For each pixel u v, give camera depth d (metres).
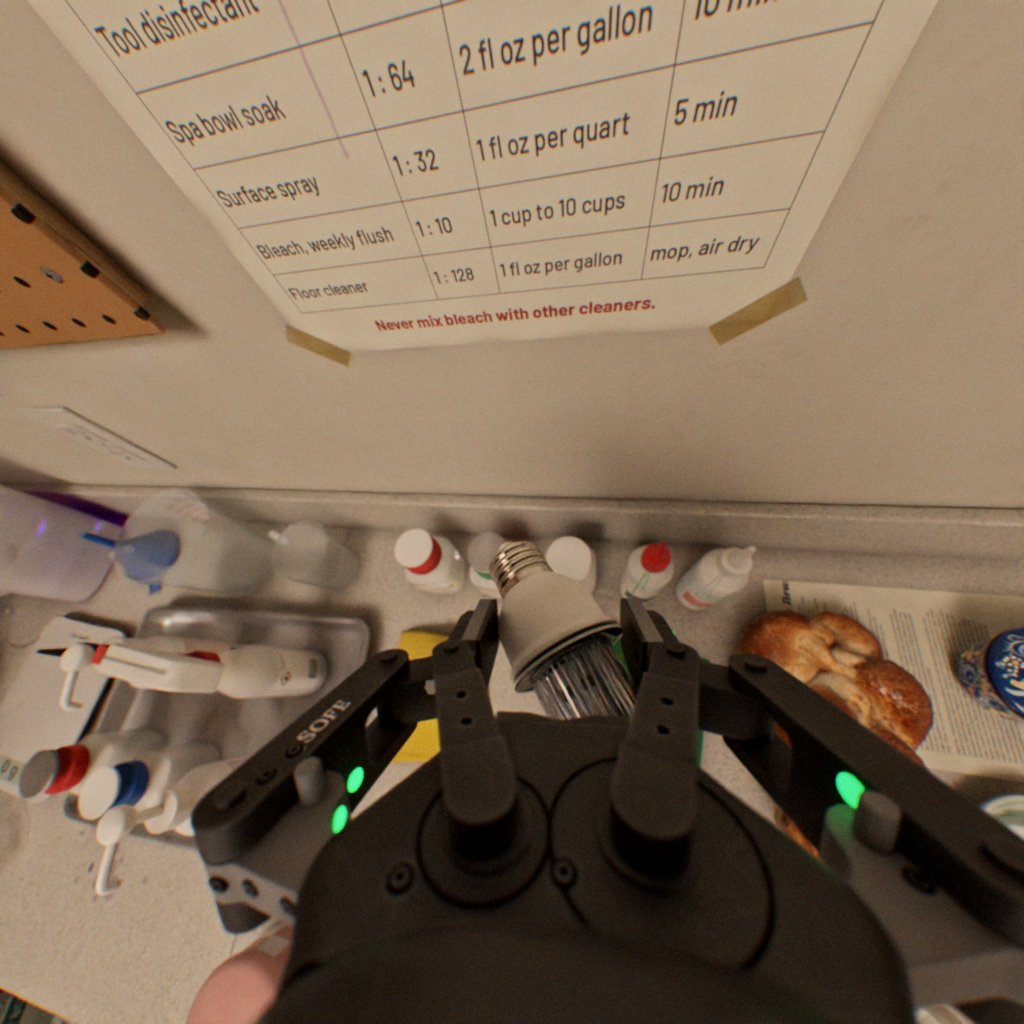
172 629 0.552
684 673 0.096
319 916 0.051
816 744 0.074
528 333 0.218
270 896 0.063
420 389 0.280
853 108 0.122
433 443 0.347
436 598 0.493
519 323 0.213
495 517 0.451
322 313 0.223
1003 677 0.311
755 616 0.413
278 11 0.118
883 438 0.267
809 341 0.204
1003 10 0.104
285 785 0.073
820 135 0.129
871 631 0.387
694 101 0.125
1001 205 0.142
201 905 0.415
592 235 0.166
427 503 0.443
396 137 0.143
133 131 0.154
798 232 0.156
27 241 0.181
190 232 0.191
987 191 0.139
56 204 0.186
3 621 0.627
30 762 0.397
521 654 0.135
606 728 0.081
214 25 0.123
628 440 0.306
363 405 0.307
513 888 0.053
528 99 0.129
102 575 0.611
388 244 0.181
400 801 0.067
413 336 0.231
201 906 0.415
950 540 0.361
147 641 0.402
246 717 0.481
